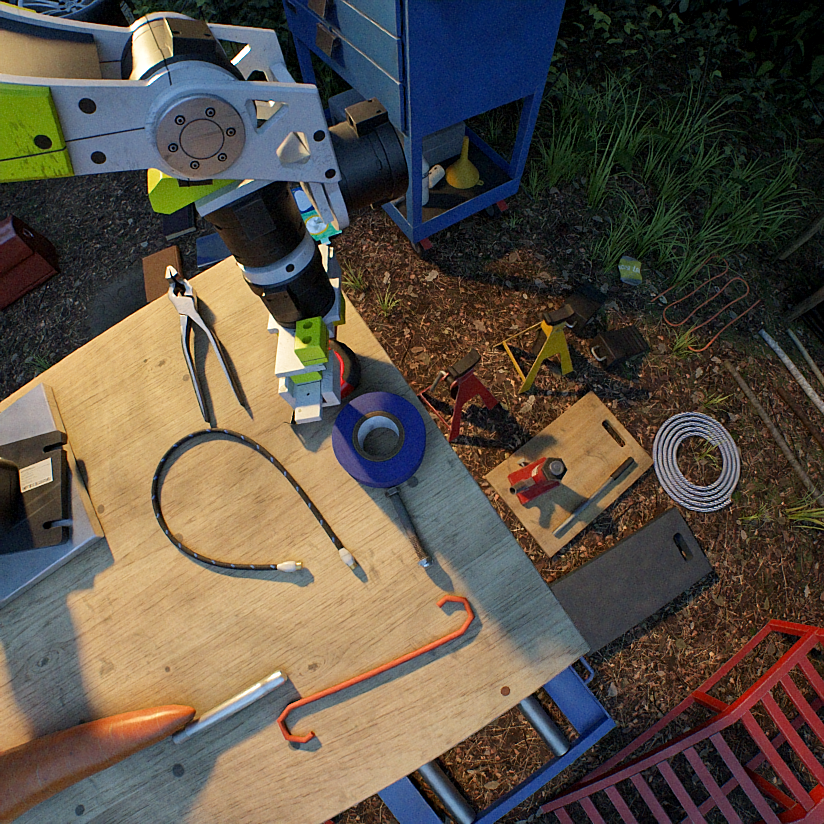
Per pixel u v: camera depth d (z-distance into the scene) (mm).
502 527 397
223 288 491
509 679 353
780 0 1533
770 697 850
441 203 1345
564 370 1304
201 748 335
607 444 1232
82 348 472
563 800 919
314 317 308
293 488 414
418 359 1351
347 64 962
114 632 369
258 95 168
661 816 843
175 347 467
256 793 322
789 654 886
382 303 1420
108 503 411
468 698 349
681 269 1451
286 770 329
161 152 166
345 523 402
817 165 1544
